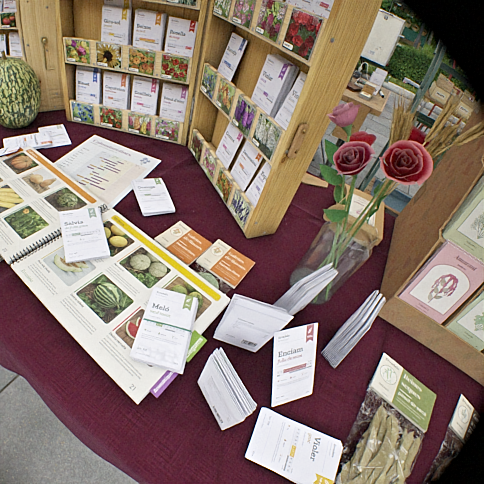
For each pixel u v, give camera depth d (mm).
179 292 463
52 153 700
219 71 640
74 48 660
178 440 353
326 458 341
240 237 605
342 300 537
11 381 1014
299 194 740
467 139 275
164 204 617
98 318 414
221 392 310
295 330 380
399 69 5137
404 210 702
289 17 374
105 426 350
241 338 419
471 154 437
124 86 755
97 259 481
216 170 676
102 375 390
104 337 398
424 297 466
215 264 540
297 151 461
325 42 331
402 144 254
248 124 524
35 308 437
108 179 661
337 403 409
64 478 850
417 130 367
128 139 789
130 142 781
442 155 1529
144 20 627
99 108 771
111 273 467
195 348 407
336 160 330
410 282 476
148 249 511
